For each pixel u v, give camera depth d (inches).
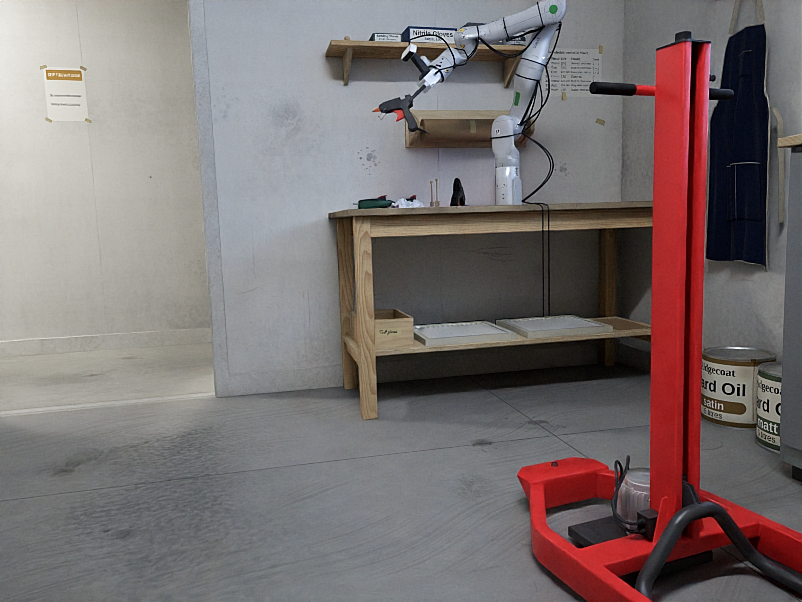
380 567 52.34
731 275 94.25
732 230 90.95
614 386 105.75
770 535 50.56
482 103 112.32
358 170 108.59
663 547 45.86
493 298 116.64
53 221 148.79
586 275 120.42
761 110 84.80
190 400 105.55
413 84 109.20
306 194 107.03
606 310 118.84
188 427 91.14
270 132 104.68
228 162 103.68
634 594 41.90
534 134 115.12
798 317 63.32
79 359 143.36
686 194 45.27
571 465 62.92
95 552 56.62
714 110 92.42
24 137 145.70
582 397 99.83
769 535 50.64
